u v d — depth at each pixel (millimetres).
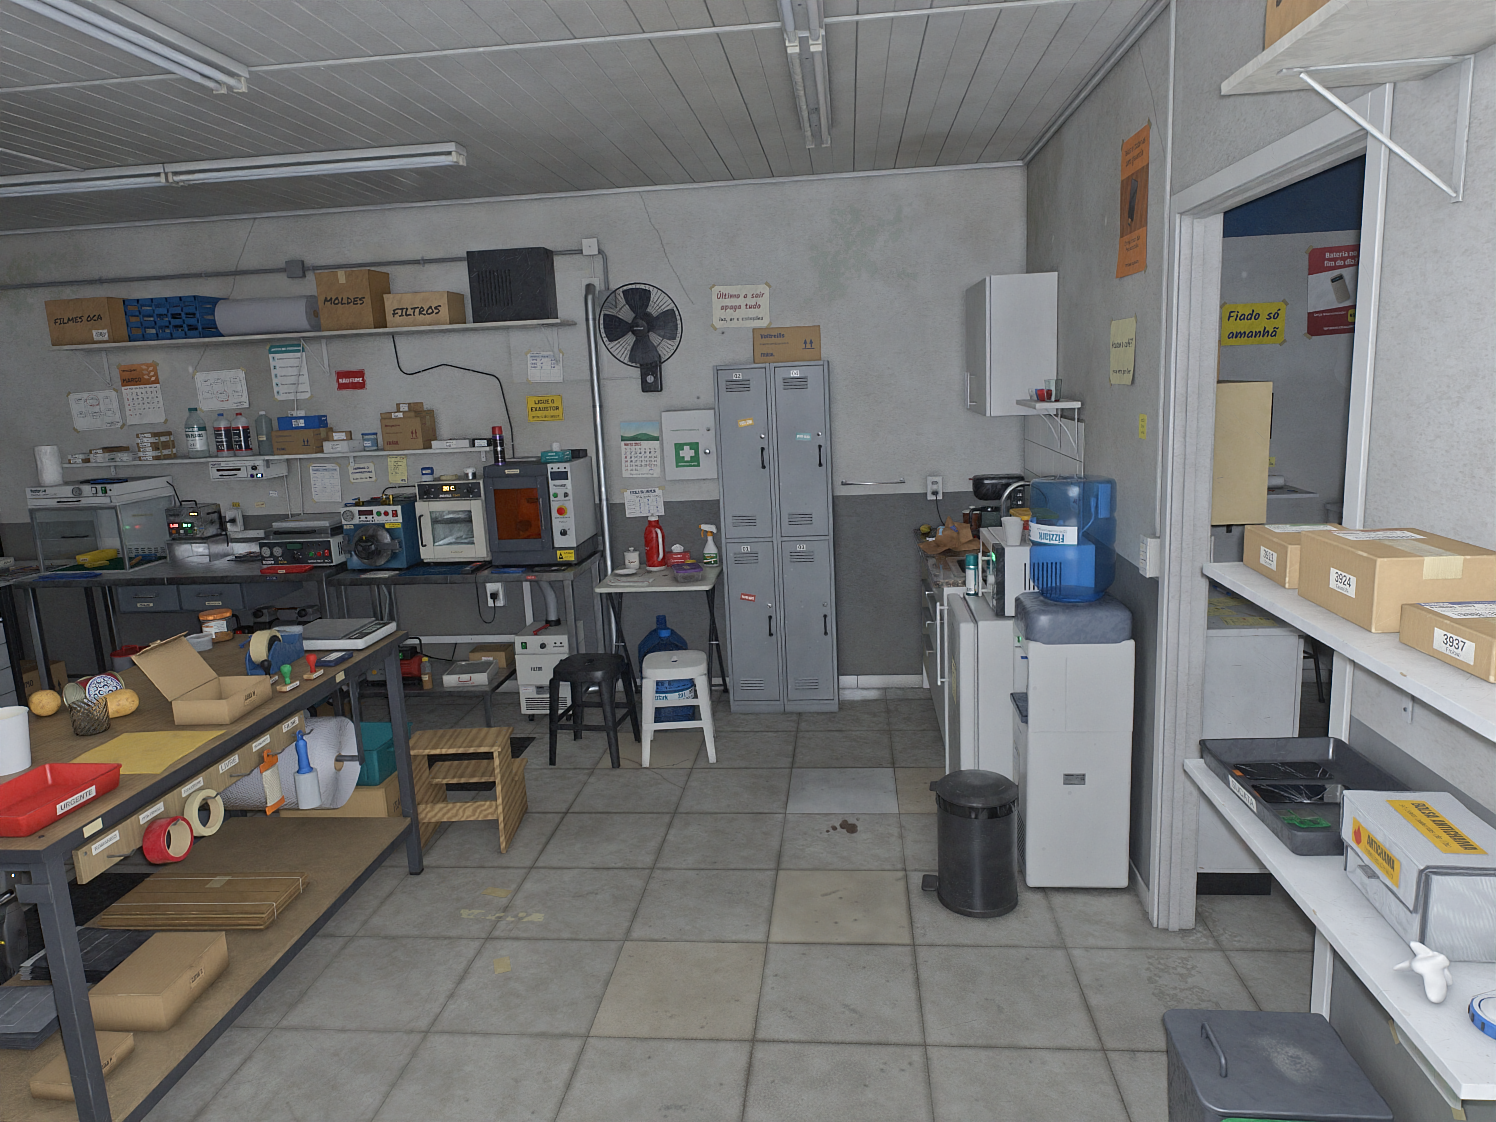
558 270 5140
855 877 3390
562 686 5017
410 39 2734
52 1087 2158
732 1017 2685
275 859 3236
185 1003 2456
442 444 5170
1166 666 2857
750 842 3678
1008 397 4285
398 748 3462
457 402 5327
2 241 5417
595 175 4678
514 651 5564
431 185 4731
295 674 2979
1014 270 4912
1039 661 3096
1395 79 1509
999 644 3451
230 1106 2438
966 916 3120
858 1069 2464
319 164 3982
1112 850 3188
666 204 5022
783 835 3721
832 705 5023
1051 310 4200
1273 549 1571
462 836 3838
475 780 3856
